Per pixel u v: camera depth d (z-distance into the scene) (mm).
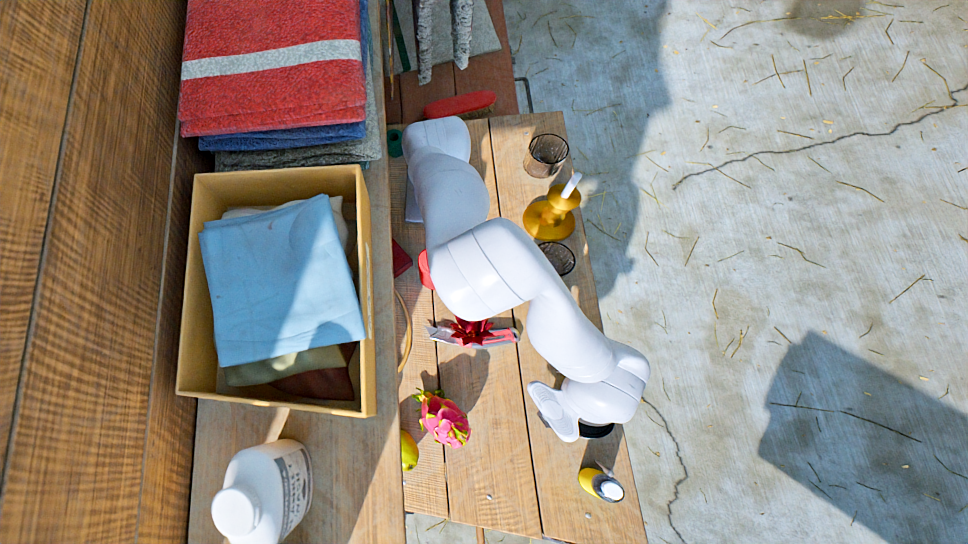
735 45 1827
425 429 1081
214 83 631
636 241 1739
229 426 663
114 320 526
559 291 586
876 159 1593
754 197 1665
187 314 616
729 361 1557
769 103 1734
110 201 535
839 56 1711
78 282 476
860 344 1475
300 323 545
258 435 646
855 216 1567
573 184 925
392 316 633
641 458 1556
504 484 1001
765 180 1669
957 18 1638
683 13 1923
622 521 924
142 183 600
